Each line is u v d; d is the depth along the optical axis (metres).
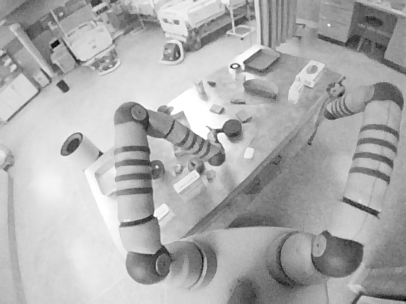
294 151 1.552
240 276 0.515
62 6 4.244
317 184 1.588
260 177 1.500
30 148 3.180
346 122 1.864
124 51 4.592
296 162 1.768
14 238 1.979
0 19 3.265
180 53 3.438
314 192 1.556
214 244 0.591
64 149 1.258
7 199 2.295
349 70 2.320
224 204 0.972
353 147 1.680
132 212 0.416
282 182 1.693
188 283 0.465
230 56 3.143
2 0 2.215
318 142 1.824
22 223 2.131
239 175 0.903
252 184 1.431
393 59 2.028
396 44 1.855
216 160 0.716
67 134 3.033
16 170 2.909
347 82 2.196
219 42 3.560
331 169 1.627
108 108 3.122
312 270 0.362
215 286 0.513
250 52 1.512
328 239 0.339
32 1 3.613
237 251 0.561
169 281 0.430
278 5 2.021
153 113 0.536
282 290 0.460
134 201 0.424
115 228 0.887
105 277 1.527
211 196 0.876
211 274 0.518
